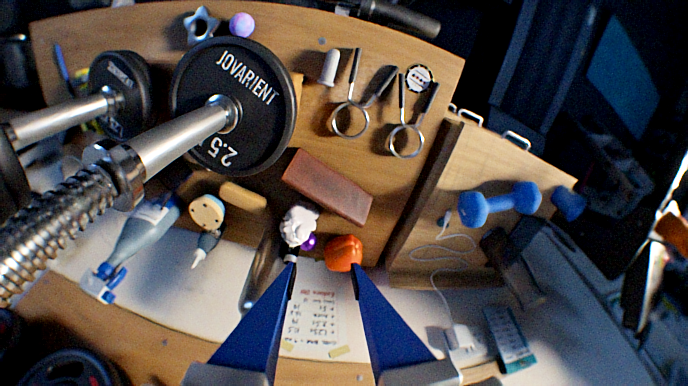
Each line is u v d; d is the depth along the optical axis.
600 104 1.036
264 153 0.228
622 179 0.690
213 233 0.388
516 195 0.353
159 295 0.322
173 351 0.242
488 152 0.341
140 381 0.175
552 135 1.214
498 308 0.496
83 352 0.125
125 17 0.179
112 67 0.142
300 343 0.357
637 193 0.601
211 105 0.163
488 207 0.352
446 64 0.277
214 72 0.173
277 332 0.083
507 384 0.324
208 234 0.379
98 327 0.196
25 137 0.062
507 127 0.997
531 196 0.329
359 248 0.427
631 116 1.051
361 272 0.136
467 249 0.490
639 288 0.228
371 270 0.576
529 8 0.660
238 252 0.498
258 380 0.051
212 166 0.228
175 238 0.455
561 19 0.661
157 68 0.195
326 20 0.240
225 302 0.378
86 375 0.108
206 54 0.161
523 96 0.940
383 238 0.474
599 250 0.334
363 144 0.349
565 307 0.565
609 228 0.318
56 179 0.382
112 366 0.143
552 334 0.454
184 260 0.417
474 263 0.531
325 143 0.345
